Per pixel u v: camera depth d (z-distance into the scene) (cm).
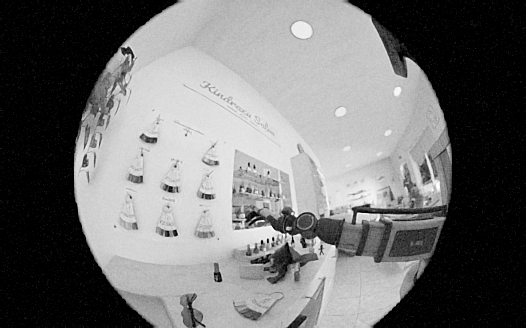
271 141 132.4
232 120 89.6
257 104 137.0
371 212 17.4
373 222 16.9
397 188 297.2
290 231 29.7
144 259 18.8
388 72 54.4
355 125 211.6
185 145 51.4
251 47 85.3
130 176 24.5
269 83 141.3
